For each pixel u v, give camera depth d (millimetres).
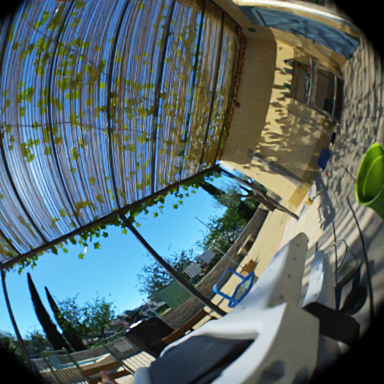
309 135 2013
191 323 654
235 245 7197
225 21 1235
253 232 8044
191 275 3742
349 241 106
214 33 1371
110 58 900
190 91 1850
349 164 719
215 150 3303
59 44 404
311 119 1824
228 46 1857
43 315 2372
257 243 5612
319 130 1756
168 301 3437
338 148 1149
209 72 1883
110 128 1328
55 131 965
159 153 2103
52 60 464
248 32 1523
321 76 1037
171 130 2035
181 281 1264
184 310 4196
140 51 1042
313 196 1913
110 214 1768
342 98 761
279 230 3362
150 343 727
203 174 3282
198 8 835
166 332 831
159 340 763
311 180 2272
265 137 2897
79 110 1022
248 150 3341
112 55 858
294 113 2107
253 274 480
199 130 2499
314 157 2072
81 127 1130
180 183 2684
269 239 3892
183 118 2074
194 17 974
